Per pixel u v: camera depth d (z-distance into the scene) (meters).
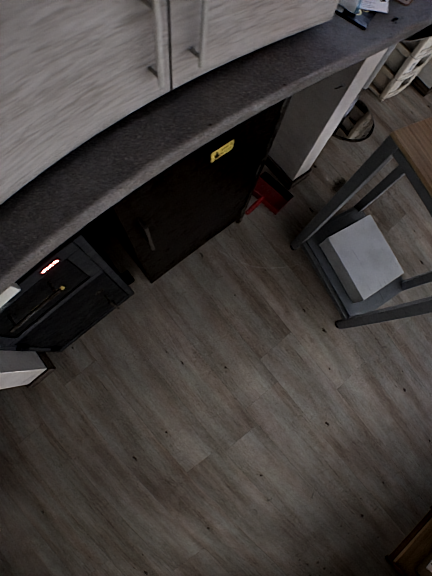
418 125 0.726
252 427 1.446
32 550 1.224
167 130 0.567
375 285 1.361
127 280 1.502
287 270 1.594
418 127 0.725
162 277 1.527
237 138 0.784
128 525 1.300
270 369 1.502
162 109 0.575
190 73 0.548
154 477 1.359
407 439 1.503
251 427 1.445
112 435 1.375
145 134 0.561
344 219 1.513
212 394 1.456
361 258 1.376
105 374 1.422
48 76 0.358
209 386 1.461
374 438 1.489
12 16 0.273
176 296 1.518
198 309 1.518
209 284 1.543
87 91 0.428
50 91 0.380
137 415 1.404
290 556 1.341
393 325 1.603
